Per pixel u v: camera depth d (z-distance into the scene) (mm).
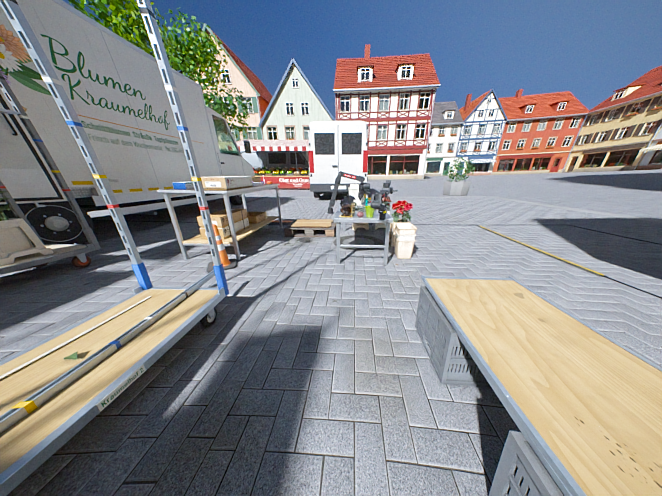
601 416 607
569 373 718
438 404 940
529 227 3793
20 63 2514
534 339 847
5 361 976
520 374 705
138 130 3555
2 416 743
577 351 802
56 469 804
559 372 719
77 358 963
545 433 561
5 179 2244
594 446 547
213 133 5409
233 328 1391
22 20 1026
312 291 1805
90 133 2983
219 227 2449
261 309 1580
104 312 1253
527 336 861
